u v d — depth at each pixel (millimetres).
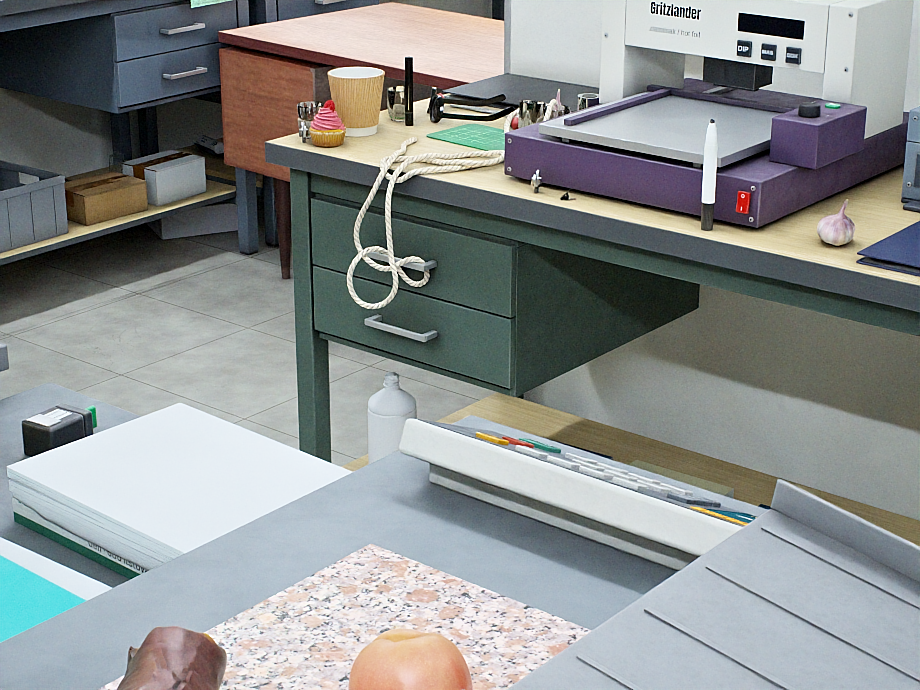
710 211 2577
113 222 4986
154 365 4477
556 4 3496
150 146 5692
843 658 988
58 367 4463
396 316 3052
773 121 2632
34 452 1767
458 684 1039
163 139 5845
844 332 3280
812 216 2661
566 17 3490
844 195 2772
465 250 2904
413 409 3276
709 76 2904
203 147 5716
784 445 3439
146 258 5319
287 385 4348
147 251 5386
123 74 4793
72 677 1156
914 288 2359
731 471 3398
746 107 2892
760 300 3381
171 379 4386
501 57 4636
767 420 3448
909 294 2366
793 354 3367
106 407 1900
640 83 3026
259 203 5890
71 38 4865
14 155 5380
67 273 5182
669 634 986
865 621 1024
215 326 4751
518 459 1348
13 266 5245
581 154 2744
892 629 1020
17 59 5051
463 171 2909
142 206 5085
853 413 3317
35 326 4750
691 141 2674
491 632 1207
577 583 1278
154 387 4335
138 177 5158
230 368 4457
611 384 3678
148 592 1265
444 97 3426
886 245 2472
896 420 3261
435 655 1037
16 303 4928
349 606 1242
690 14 2858
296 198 3131
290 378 4393
